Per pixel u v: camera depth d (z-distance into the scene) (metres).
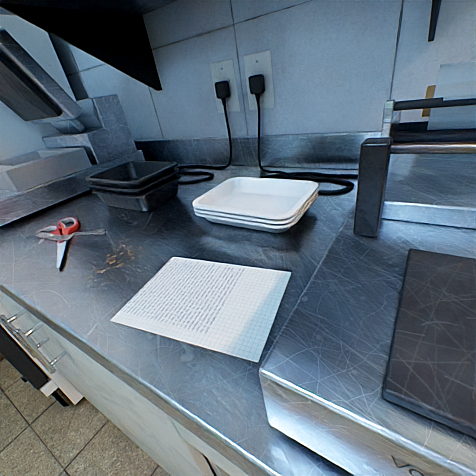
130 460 0.954
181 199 0.601
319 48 0.529
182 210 0.545
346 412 0.123
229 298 0.303
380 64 0.492
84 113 0.768
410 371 0.126
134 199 0.542
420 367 0.127
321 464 0.166
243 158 0.742
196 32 0.643
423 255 0.195
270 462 0.171
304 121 0.617
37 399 1.212
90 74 0.912
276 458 0.172
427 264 0.186
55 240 0.476
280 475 0.165
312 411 0.136
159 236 0.462
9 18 0.755
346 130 0.580
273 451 0.175
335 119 0.580
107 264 0.408
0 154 0.790
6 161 0.750
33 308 0.349
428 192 0.252
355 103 0.545
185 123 0.804
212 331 0.266
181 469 0.578
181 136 0.839
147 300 0.321
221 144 0.757
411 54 0.463
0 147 0.787
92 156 0.743
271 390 0.148
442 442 0.108
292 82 0.587
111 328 0.292
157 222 0.513
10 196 0.597
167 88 0.773
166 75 0.752
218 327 0.269
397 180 0.286
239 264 0.357
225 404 0.205
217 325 0.272
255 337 0.252
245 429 0.189
